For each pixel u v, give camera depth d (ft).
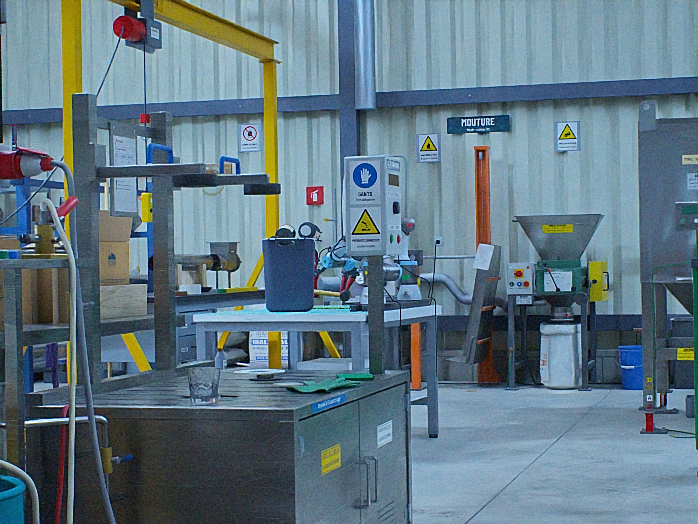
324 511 12.074
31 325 13.404
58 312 13.849
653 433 26.027
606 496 19.339
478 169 37.039
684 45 36.436
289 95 39.342
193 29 27.229
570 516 17.894
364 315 22.439
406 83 38.453
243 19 39.681
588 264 34.960
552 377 34.860
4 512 8.165
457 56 38.101
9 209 41.531
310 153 39.135
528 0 37.542
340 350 38.478
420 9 38.224
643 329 26.192
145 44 24.837
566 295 34.906
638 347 35.380
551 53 37.312
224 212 39.863
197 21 27.558
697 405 19.854
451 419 28.944
